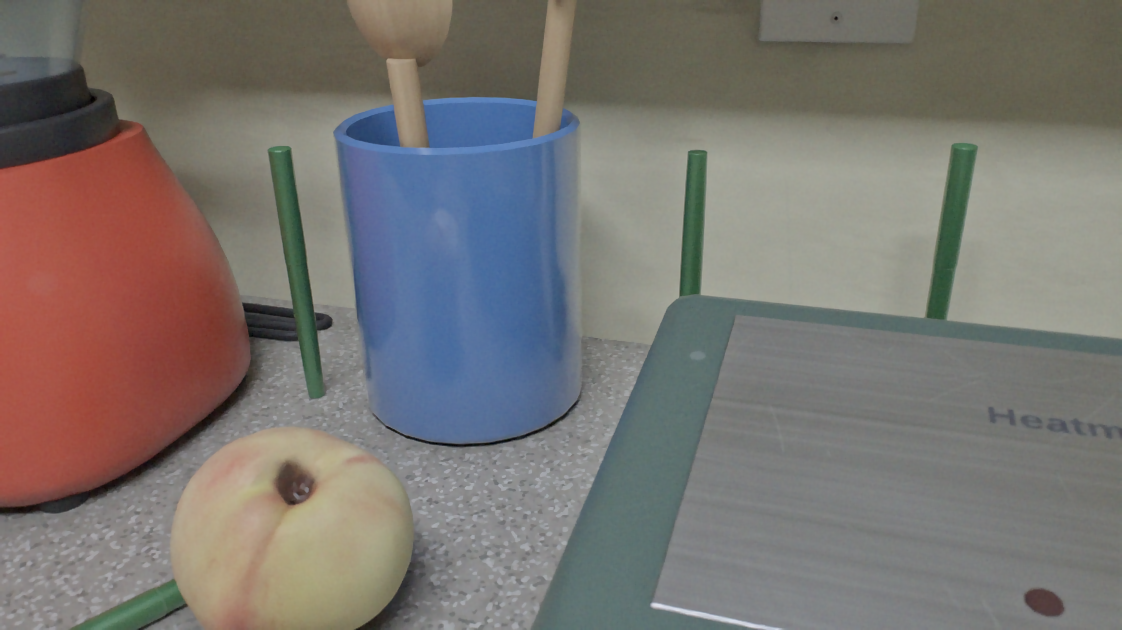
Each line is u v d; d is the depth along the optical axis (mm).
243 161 610
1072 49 433
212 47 581
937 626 209
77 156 402
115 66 611
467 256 406
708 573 227
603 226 546
